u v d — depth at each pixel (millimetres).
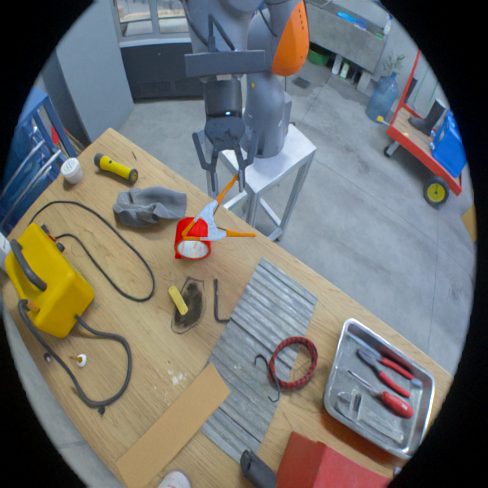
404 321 1458
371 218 1820
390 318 1463
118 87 1897
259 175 938
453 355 1354
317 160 2061
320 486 268
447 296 1558
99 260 586
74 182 687
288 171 989
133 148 770
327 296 587
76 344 492
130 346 503
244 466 365
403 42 2343
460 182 1745
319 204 1838
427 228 1831
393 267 1636
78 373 466
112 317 527
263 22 654
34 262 438
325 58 2816
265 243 643
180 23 2096
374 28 2453
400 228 1802
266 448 437
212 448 431
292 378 499
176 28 2047
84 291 486
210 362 500
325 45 2567
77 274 467
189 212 670
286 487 344
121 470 393
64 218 633
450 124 1602
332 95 2588
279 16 589
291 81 2639
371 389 490
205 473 411
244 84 2526
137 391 465
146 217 595
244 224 665
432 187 1868
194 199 692
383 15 2287
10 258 435
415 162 2209
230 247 630
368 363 508
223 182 1867
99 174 712
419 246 1740
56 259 447
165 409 455
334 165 2052
